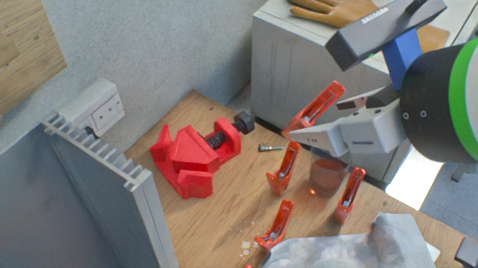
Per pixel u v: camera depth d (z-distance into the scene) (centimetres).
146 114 85.8
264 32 86.7
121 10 67.4
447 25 83.4
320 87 87.7
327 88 56.7
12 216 36.1
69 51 62.8
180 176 74.8
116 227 42.9
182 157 77.3
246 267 61.1
